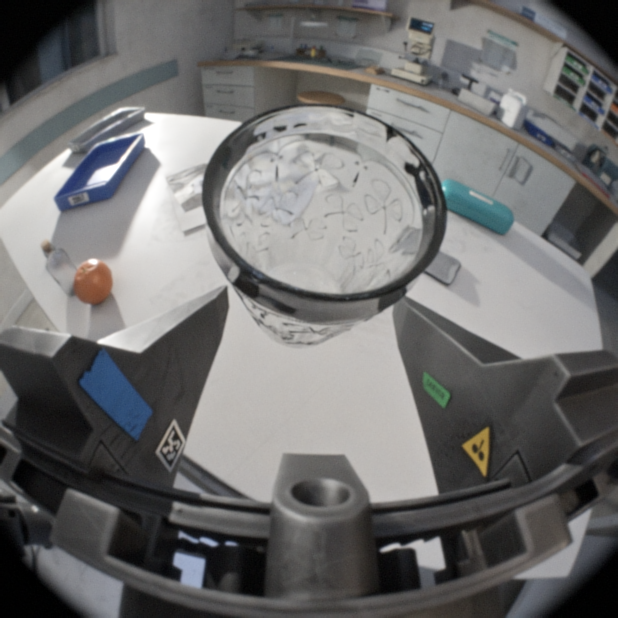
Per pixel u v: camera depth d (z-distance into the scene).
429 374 0.084
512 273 0.435
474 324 0.368
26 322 1.202
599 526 0.419
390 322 0.359
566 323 0.387
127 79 1.190
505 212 0.465
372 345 0.340
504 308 0.389
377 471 0.261
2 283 1.016
